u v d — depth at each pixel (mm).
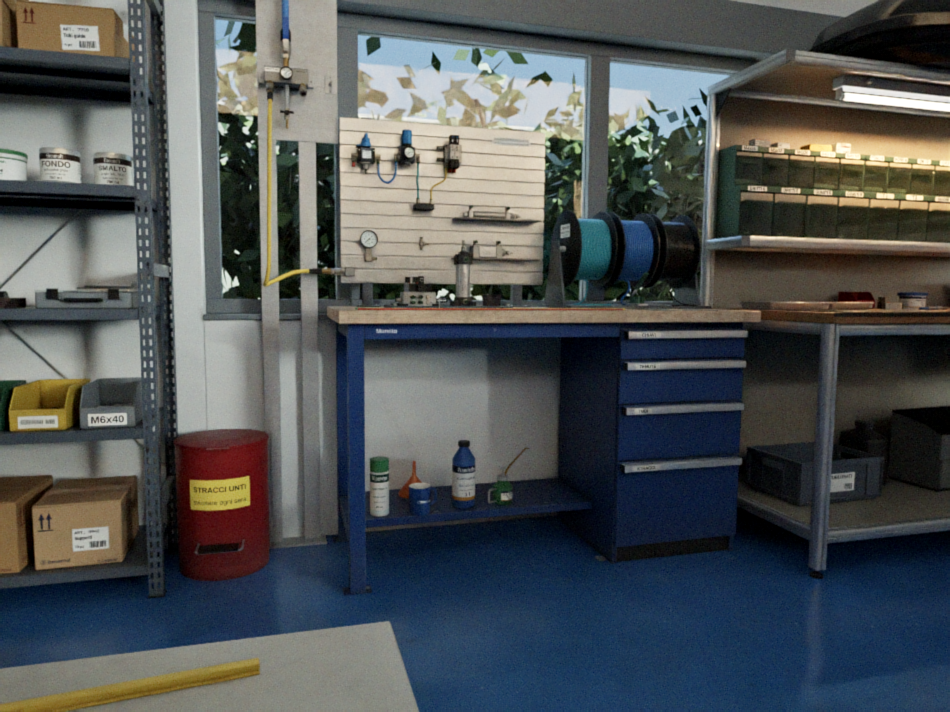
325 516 2652
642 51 2927
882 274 3116
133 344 2412
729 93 2806
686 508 2445
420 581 2245
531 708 1562
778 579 2283
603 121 2907
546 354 2841
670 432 2399
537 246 2717
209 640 1854
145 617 1982
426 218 2587
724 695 1618
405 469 2722
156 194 2338
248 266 5551
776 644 1857
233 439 2264
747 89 2814
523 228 2686
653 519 2412
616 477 2364
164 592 2129
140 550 2213
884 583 2258
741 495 2696
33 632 1890
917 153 3108
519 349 2807
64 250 2328
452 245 2623
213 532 2218
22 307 2086
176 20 2357
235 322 2498
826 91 2833
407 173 2544
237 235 5322
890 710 1565
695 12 2872
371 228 2534
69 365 2363
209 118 2490
